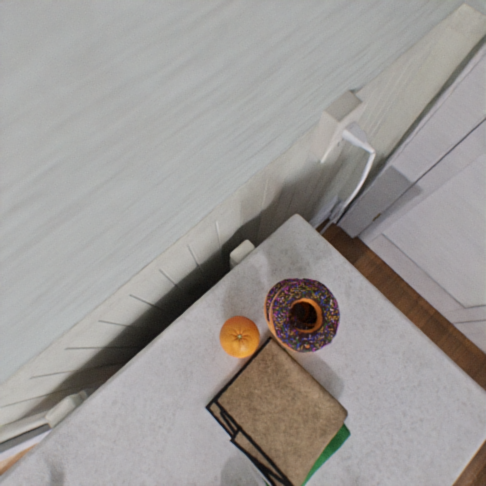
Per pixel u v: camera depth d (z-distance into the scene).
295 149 0.533
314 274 0.578
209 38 0.226
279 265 0.583
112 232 0.324
